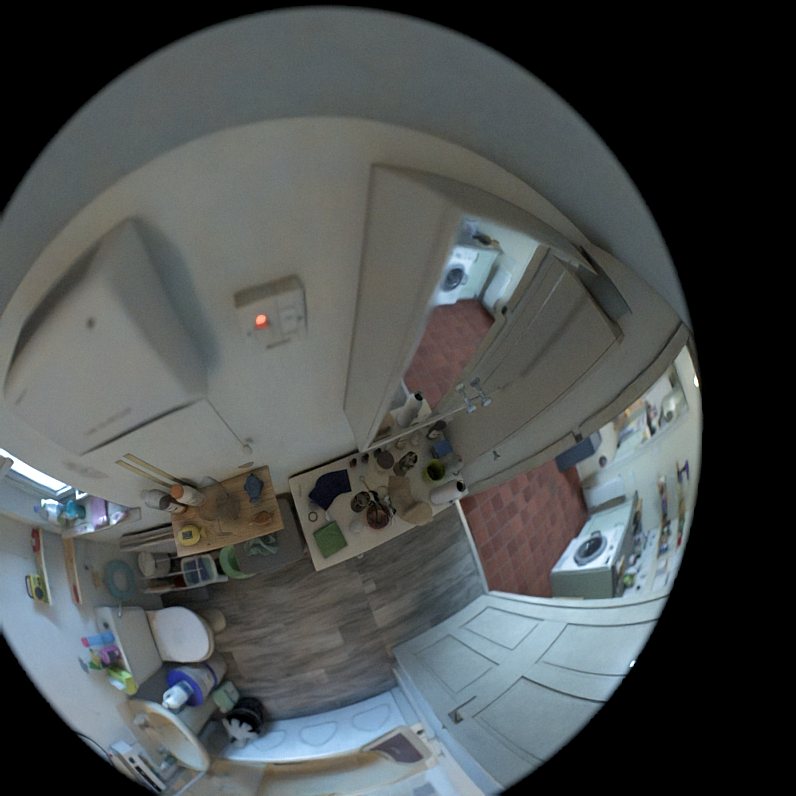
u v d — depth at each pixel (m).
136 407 0.205
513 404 0.659
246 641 1.312
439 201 0.123
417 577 1.535
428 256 0.166
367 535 0.912
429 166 0.171
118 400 0.183
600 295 0.236
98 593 0.747
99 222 0.098
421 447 1.064
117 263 0.106
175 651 0.871
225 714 0.946
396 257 0.211
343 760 0.669
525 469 0.927
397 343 0.275
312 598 1.487
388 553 1.622
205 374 0.315
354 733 0.728
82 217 0.078
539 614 0.699
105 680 0.350
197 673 0.867
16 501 0.292
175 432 0.449
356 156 0.157
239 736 0.668
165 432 0.433
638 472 0.747
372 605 1.461
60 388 0.122
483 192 0.182
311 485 0.995
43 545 0.441
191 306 0.249
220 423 0.495
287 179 0.165
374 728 0.733
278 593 1.495
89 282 0.091
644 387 0.204
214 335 0.304
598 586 0.674
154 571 1.273
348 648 1.317
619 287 0.214
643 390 0.211
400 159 0.163
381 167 0.157
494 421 0.776
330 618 1.423
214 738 0.635
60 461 0.304
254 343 0.308
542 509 1.668
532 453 0.878
